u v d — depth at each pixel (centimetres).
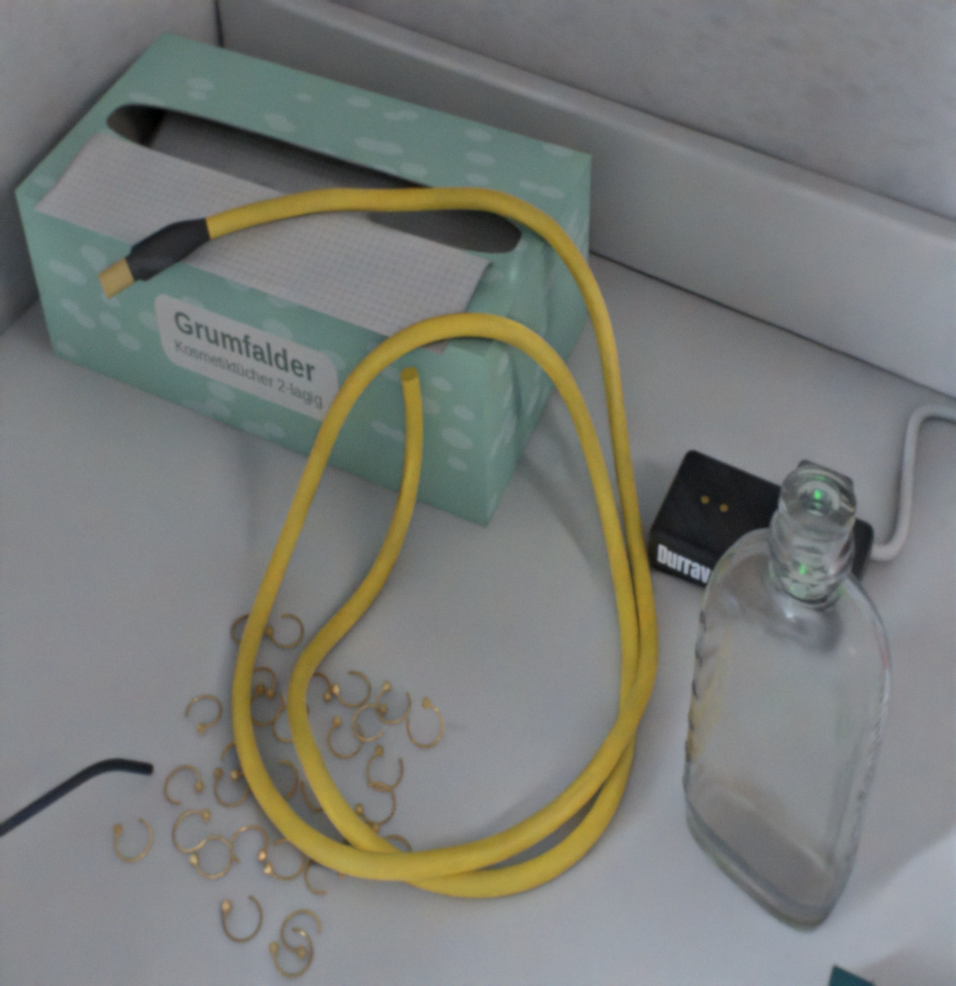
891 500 55.1
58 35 61.8
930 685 49.5
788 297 60.3
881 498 55.1
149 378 59.9
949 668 49.9
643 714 49.2
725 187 59.3
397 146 58.5
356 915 44.8
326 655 51.3
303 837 45.5
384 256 53.4
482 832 46.5
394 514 53.3
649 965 43.4
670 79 60.1
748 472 53.8
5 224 61.9
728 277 61.6
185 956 44.1
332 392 54.9
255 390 57.0
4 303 63.2
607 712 49.3
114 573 54.2
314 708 49.9
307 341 54.0
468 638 51.6
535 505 55.6
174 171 57.2
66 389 60.9
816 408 58.4
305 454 57.7
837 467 56.3
